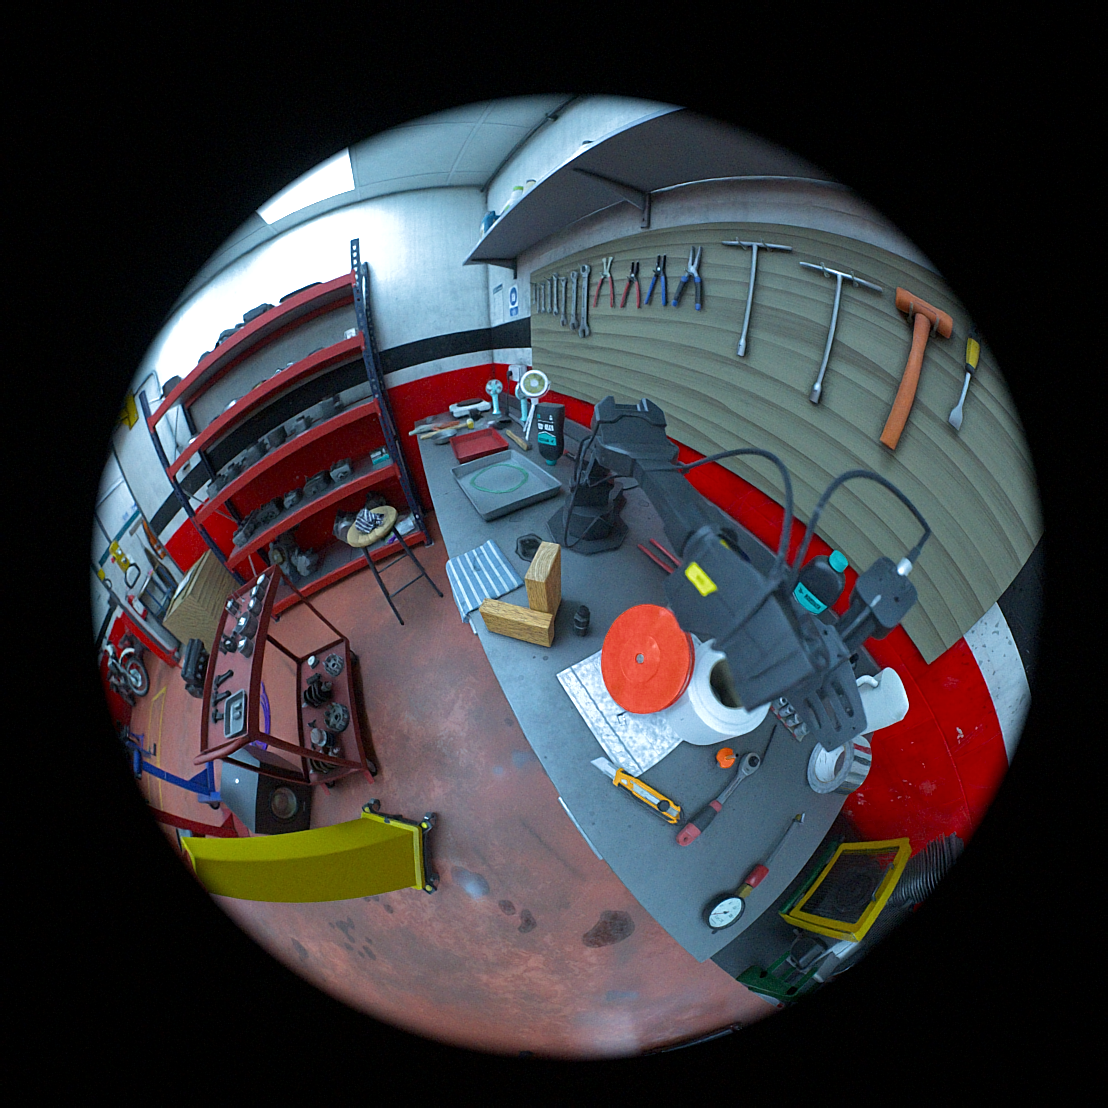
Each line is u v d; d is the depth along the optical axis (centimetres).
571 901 56.8
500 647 48.1
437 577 171.3
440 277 91.5
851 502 32.2
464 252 82.9
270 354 56.1
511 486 84.7
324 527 166.5
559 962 31.1
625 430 29.8
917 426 12.8
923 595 20.0
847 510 33.6
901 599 8.6
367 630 140.9
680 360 52.6
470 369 157.0
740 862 20.5
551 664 46.2
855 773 18.2
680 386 57.4
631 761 34.7
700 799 29.7
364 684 117.7
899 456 18.9
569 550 65.2
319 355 65.7
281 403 85.5
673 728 37.2
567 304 71.9
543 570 40.6
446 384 156.0
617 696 39.5
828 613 43.7
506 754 103.3
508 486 84.8
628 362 67.4
